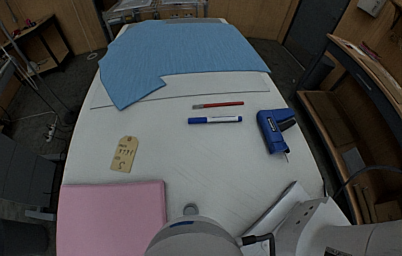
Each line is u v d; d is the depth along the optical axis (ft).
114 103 1.246
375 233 0.234
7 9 2.653
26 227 1.861
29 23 3.573
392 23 1.819
